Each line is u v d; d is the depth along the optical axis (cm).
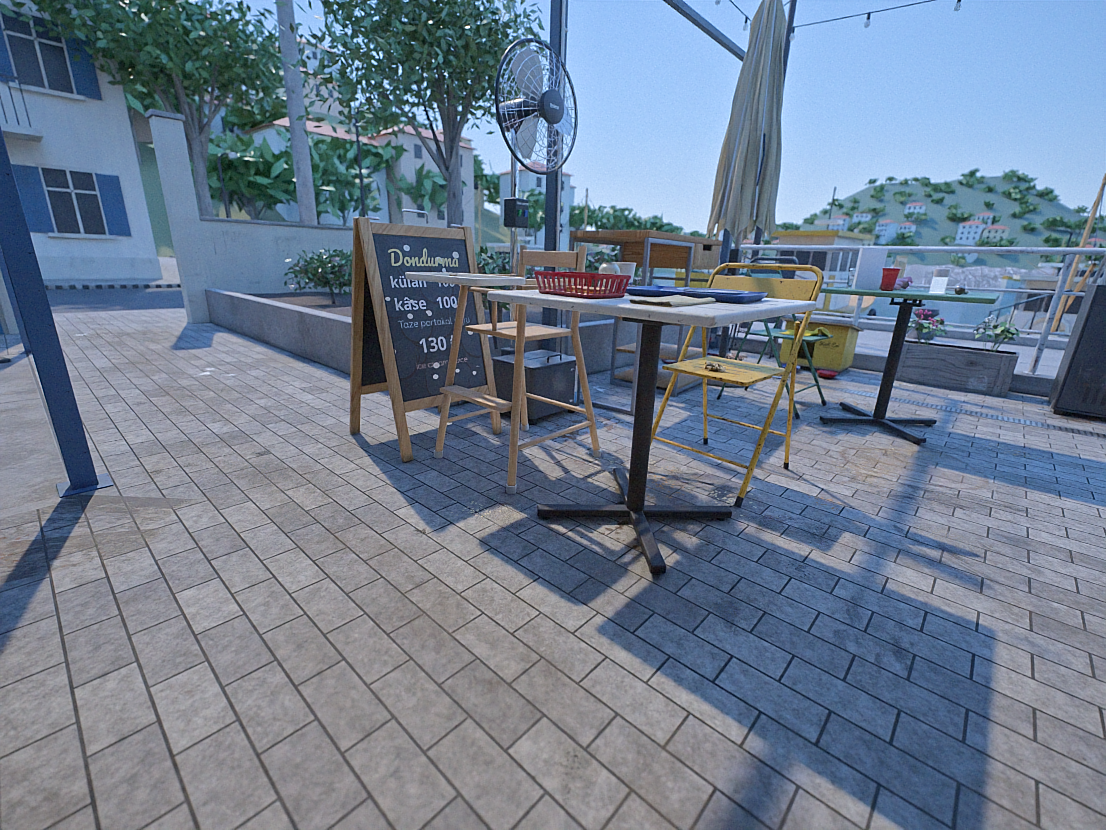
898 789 82.3
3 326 446.0
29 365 339.7
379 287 194.2
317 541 146.4
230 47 1046.9
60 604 117.4
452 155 507.3
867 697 99.8
